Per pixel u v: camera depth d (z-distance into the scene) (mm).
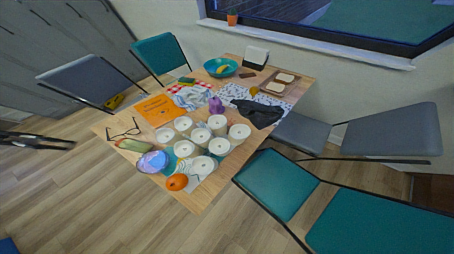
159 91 680
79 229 888
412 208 341
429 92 542
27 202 986
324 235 415
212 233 865
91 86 759
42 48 1028
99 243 845
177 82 721
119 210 948
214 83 711
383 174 1064
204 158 343
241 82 664
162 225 894
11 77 1014
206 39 938
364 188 1007
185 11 821
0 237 870
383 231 336
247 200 972
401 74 539
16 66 996
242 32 725
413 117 465
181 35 1041
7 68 972
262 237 850
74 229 889
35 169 1131
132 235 866
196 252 814
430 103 460
